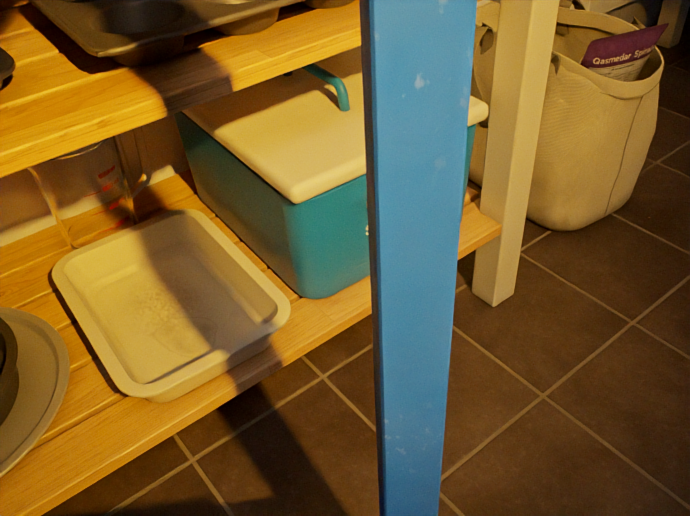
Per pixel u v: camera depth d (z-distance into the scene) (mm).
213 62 493
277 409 816
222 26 523
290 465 755
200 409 642
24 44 536
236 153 694
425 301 297
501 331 899
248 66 486
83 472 591
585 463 741
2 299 772
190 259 806
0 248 846
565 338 884
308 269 710
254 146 682
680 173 1169
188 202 906
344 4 566
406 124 237
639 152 1004
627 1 1364
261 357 686
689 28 1651
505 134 762
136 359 686
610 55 891
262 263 801
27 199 864
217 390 655
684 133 1270
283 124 715
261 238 763
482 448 761
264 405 821
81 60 507
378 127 237
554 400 808
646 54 919
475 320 916
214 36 532
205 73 479
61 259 748
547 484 723
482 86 1047
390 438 364
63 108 446
